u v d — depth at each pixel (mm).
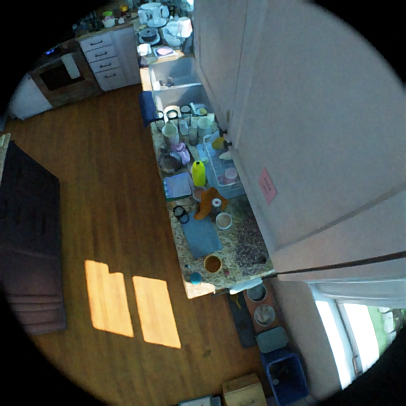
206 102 1695
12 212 1326
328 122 249
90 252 1914
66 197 2128
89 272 1842
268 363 1331
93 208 2086
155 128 1345
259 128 458
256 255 1009
